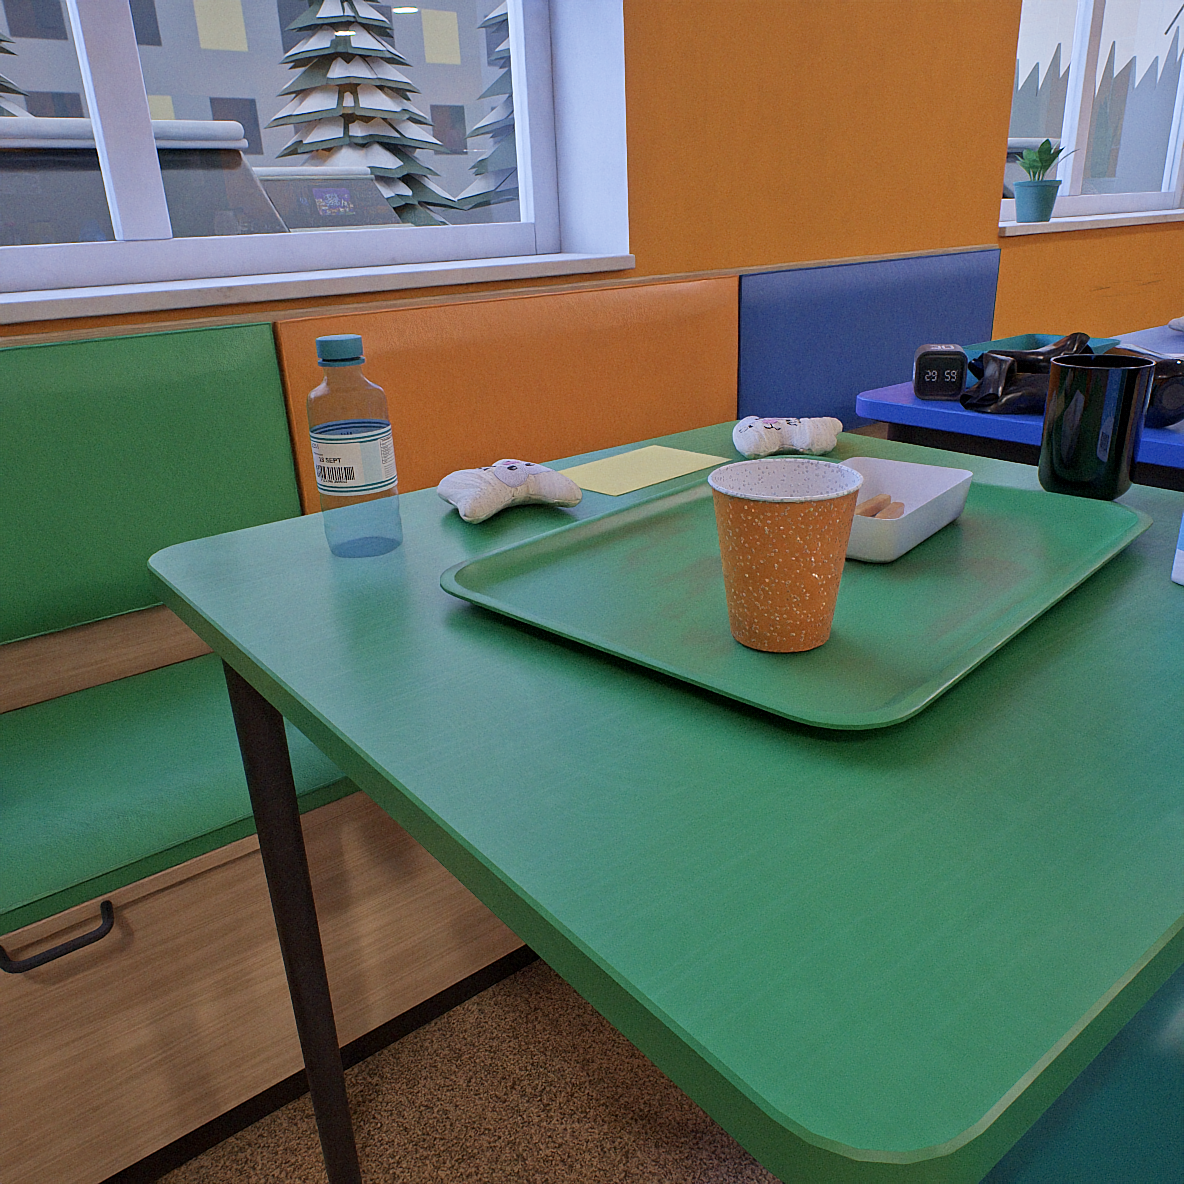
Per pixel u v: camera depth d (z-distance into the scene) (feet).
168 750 3.426
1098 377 2.388
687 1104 3.707
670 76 5.491
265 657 1.848
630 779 1.403
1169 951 1.082
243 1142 3.628
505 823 1.314
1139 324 9.860
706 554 2.268
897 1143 0.846
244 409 4.262
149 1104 3.279
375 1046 3.969
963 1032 0.956
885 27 6.459
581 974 1.107
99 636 4.255
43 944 2.912
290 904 2.778
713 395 6.027
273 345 4.334
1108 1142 1.883
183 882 3.142
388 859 3.634
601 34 5.361
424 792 1.393
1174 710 1.528
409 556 2.368
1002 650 1.752
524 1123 3.657
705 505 2.638
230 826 3.164
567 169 5.877
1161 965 1.077
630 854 1.240
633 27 5.256
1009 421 3.548
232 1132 3.640
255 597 2.148
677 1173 3.444
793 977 1.033
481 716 1.597
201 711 3.687
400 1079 3.866
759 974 1.038
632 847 1.254
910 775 1.385
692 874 1.198
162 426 4.070
